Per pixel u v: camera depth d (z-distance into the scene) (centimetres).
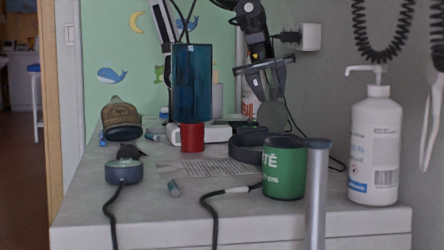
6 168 423.2
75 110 196.1
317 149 60.1
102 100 165.3
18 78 712.6
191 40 171.1
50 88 192.0
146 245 66.9
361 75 96.3
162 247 67.4
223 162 97.6
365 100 73.1
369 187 72.7
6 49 709.8
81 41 170.2
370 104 71.8
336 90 108.6
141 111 169.8
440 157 71.6
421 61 75.9
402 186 82.1
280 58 119.4
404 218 72.9
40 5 186.5
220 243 68.7
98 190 79.9
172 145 112.4
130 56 165.7
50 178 197.8
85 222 66.4
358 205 73.8
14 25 757.2
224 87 177.4
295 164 74.3
